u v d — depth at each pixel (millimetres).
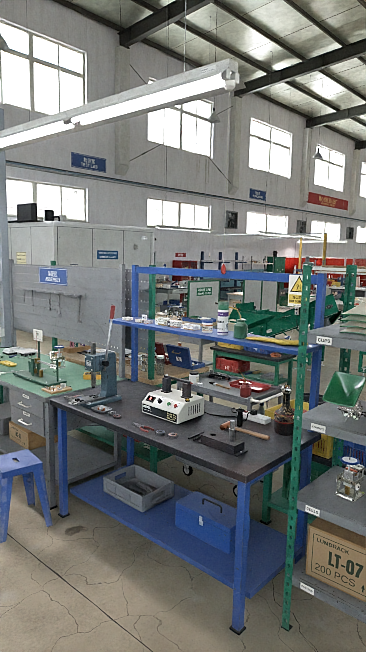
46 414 3336
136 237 11471
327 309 7506
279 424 2646
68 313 4216
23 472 3095
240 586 2297
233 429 2402
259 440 2573
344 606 2141
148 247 11802
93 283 3932
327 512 2151
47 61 13092
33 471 3137
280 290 18602
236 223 19995
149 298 3672
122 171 15193
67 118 2887
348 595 2191
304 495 2293
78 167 14102
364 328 2079
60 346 4052
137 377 3707
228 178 19426
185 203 17872
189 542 2786
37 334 3689
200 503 2915
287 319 8004
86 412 2965
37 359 3668
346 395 2137
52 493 3424
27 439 4012
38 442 4074
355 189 27996
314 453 2951
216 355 7004
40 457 3891
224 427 2697
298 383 2181
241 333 2772
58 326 4343
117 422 2802
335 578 2230
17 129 3365
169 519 3022
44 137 3364
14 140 3508
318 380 2660
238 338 2783
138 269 3545
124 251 11245
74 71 13746
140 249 11613
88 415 2930
